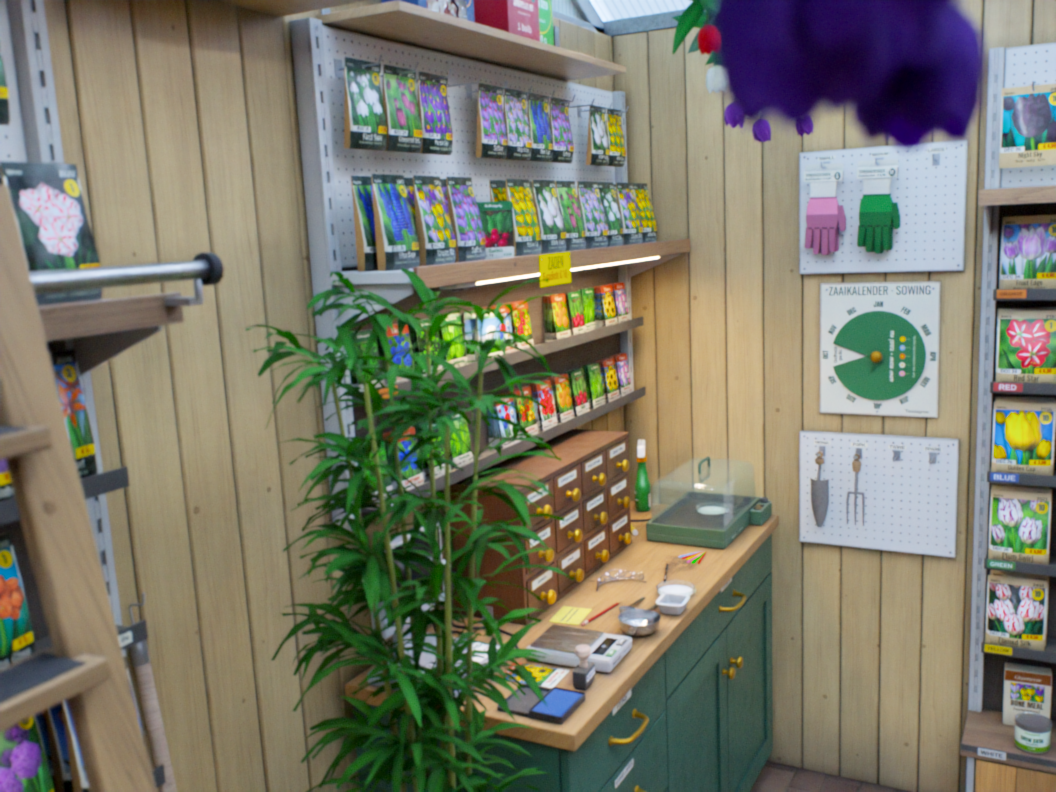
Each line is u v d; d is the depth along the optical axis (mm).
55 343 1455
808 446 3124
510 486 1436
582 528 2636
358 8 1911
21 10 1365
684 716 2501
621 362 3253
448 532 1525
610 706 2004
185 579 1730
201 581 1764
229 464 1812
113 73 1559
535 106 2596
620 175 3209
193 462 1736
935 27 419
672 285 3262
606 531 2772
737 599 2847
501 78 2558
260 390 1873
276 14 1854
